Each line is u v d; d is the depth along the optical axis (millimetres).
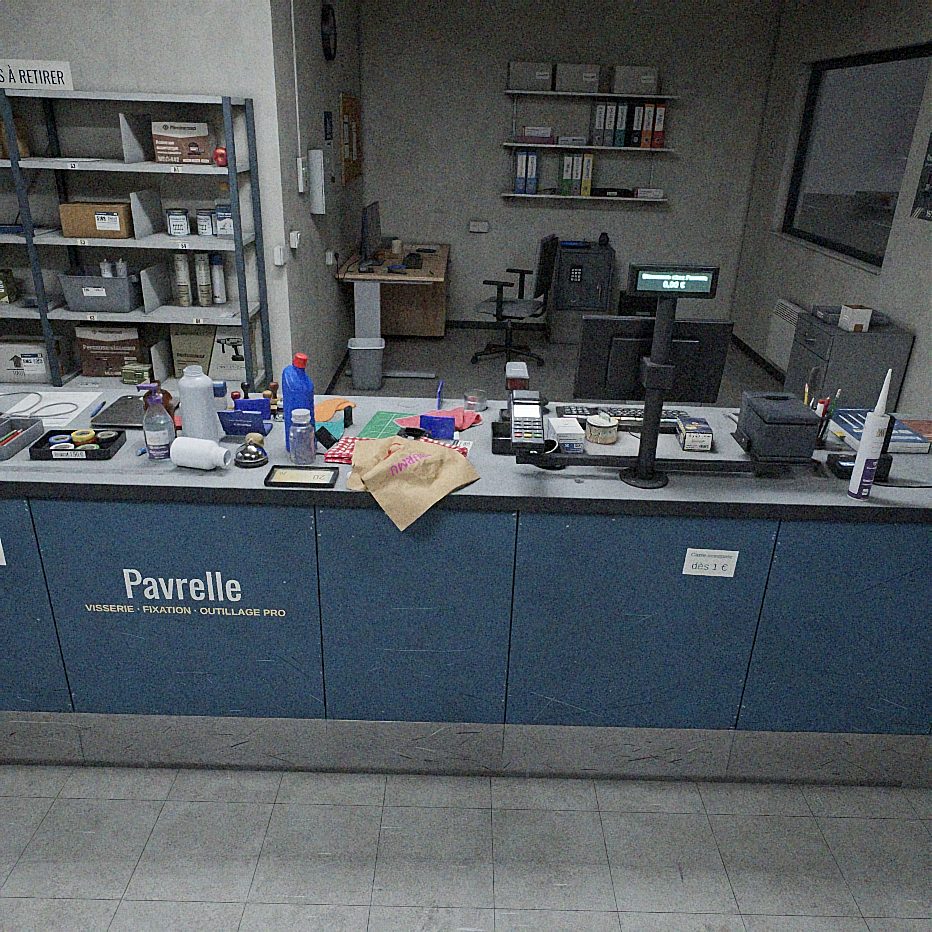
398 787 2231
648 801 2214
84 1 3467
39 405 2347
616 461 1985
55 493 1887
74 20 3496
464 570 1995
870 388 4261
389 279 5394
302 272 4325
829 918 1903
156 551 1973
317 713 2183
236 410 2106
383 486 1881
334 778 2253
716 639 2080
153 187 3781
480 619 2055
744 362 6390
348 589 2018
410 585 2013
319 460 2045
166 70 3577
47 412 2296
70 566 1991
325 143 4890
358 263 5730
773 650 2094
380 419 2324
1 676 2132
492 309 5839
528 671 2123
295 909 1879
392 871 1982
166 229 3860
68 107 3639
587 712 2180
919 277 4140
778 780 2280
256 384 3945
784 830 2138
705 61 6249
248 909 1875
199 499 1893
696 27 6153
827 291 5188
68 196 3798
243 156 3724
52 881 1926
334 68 5135
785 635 2075
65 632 2073
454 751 2236
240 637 2079
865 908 1931
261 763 2255
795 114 5839
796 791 2265
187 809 2137
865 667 2117
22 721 2194
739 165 6563
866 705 2169
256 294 3989
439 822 2125
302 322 4365
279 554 1976
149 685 2144
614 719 2190
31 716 2187
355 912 1877
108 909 1864
